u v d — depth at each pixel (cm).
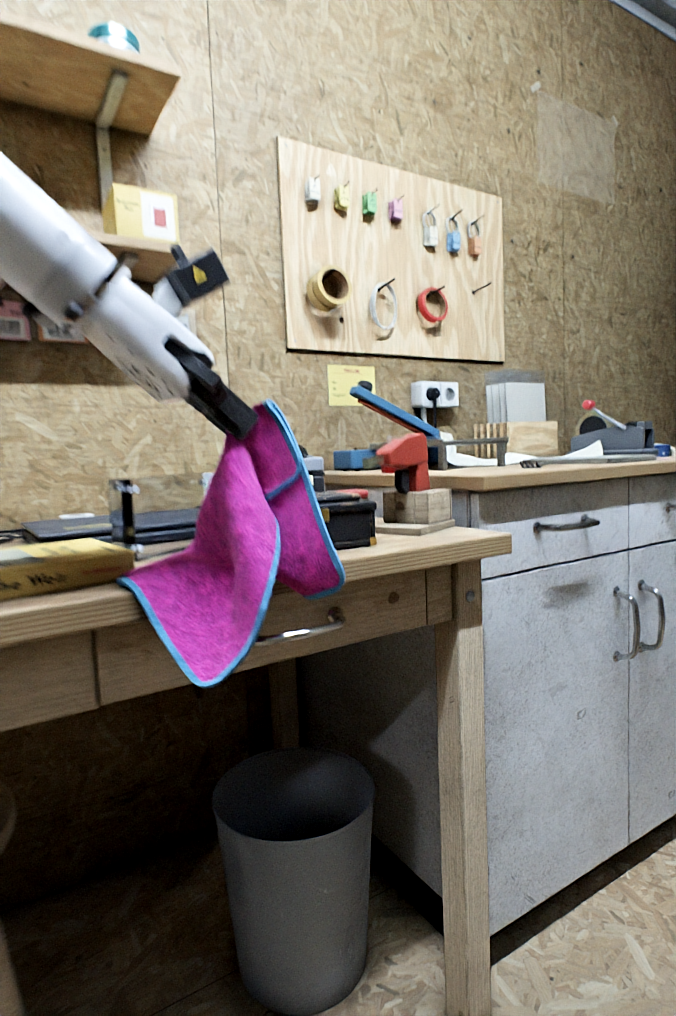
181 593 55.7
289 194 138.1
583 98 193.9
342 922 91.4
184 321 125.6
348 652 124.4
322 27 141.6
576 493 101.1
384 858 120.0
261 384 138.2
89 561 57.1
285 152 136.9
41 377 113.5
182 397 50.1
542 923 107.4
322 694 135.9
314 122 141.9
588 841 108.4
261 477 58.7
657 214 219.7
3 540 92.5
